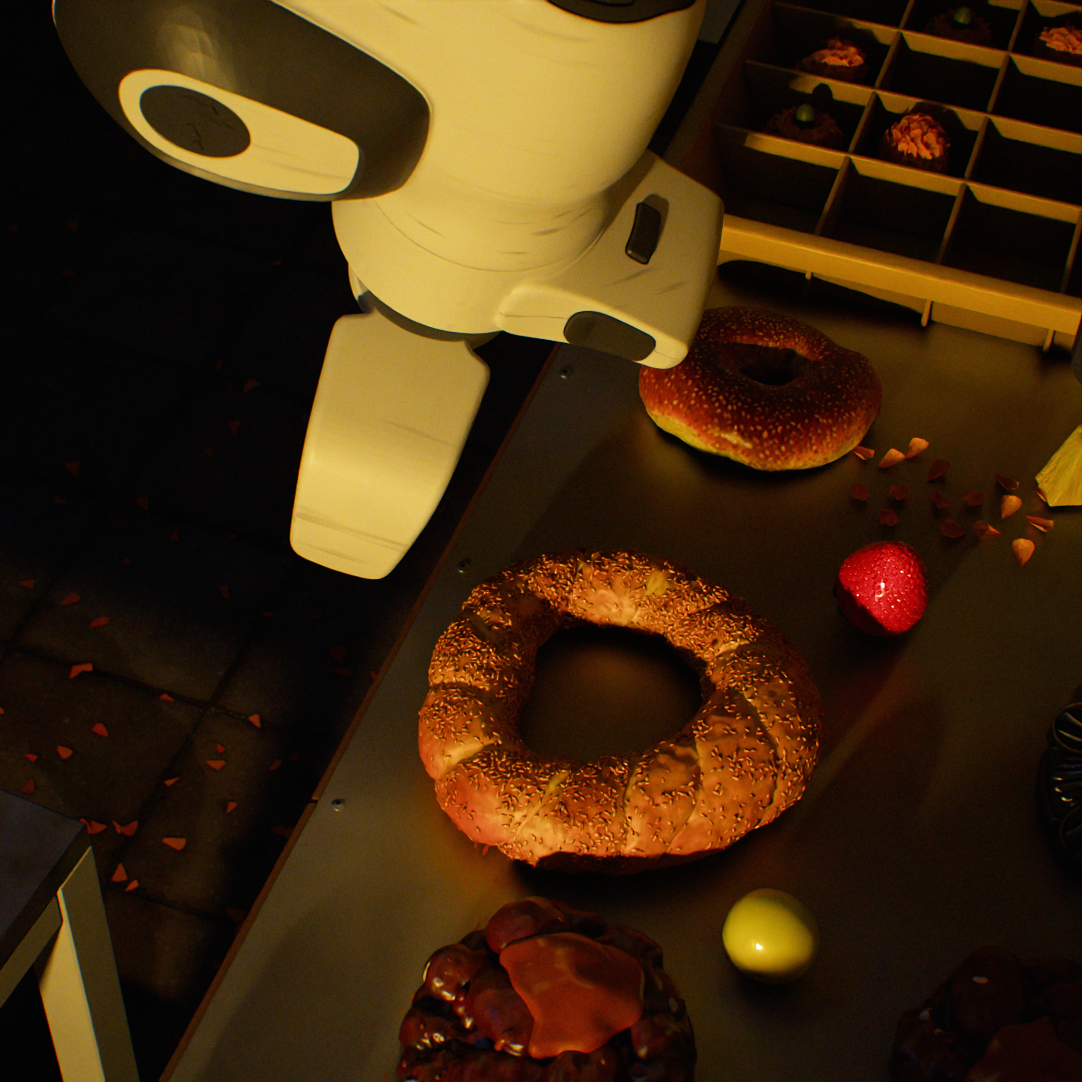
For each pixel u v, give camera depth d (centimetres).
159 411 210.7
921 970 73.1
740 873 75.6
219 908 169.7
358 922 73.6
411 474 69.9
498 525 87.4
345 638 190.5
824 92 104.8
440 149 59.4
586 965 68.6
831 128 102.9
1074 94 106.9
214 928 168.4
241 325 220.4
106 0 55.9
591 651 82.8
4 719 182.4
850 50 106.1
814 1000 72.0
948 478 90.4
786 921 70.3
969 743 80.2
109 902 169.7
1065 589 86.1
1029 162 103.7
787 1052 70.6
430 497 70.2
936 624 84.5
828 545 87.3
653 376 90.9
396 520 70.8
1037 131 102.3
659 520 88.0
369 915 73.8
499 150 58.4
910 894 75.3
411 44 55.8
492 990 68.3
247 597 193.5
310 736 182.4
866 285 96.6
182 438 208.1
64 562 195.7
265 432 209.1
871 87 110.8
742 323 93.0
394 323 71.5
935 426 92.7
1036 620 84.8
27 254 227.3
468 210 62.3
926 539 87.8
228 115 57.4
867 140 105.4
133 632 190.0
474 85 56.4
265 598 193.5
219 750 180.7
